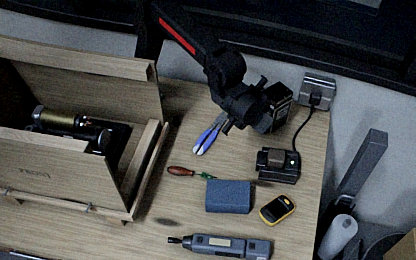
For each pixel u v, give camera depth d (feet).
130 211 2.900
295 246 3.260
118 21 3.215
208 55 2.196
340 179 5.208
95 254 2.965
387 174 4.898
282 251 3.224
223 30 3.346
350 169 4.035
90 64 2.539
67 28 3.363
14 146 2.198
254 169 3.494
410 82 3.439
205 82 3.884
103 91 2.932
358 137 4.334
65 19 3.228
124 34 3.371
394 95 3.622
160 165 3.366
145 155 3.066
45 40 3.531
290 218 3.355
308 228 3.345
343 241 4.507
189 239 2.994
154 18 2.312
